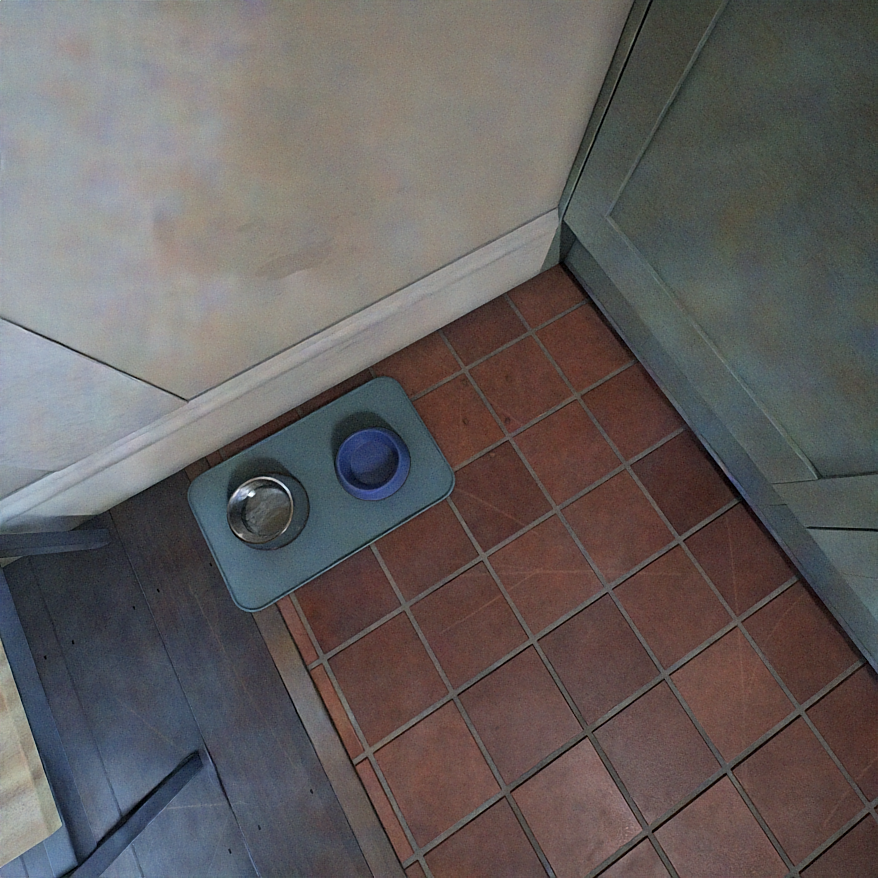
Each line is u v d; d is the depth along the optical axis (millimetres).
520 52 358
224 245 368
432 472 684
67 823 407
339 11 262
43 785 406
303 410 711
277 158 324
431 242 532
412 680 615
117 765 587
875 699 615
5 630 449
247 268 405
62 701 604
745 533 669
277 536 619
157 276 359
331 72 290
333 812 575
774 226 375
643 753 596
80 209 281
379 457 683
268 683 612
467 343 743
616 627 635
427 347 740
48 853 398
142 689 609
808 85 304
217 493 673
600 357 739
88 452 521
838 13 272
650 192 473
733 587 650
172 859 562
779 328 422
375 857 562
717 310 476
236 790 580
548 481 687
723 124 368
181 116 265
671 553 661
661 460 697
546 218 626
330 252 448
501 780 588
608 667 622
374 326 615
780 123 331
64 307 337
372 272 521
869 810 584
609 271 596
